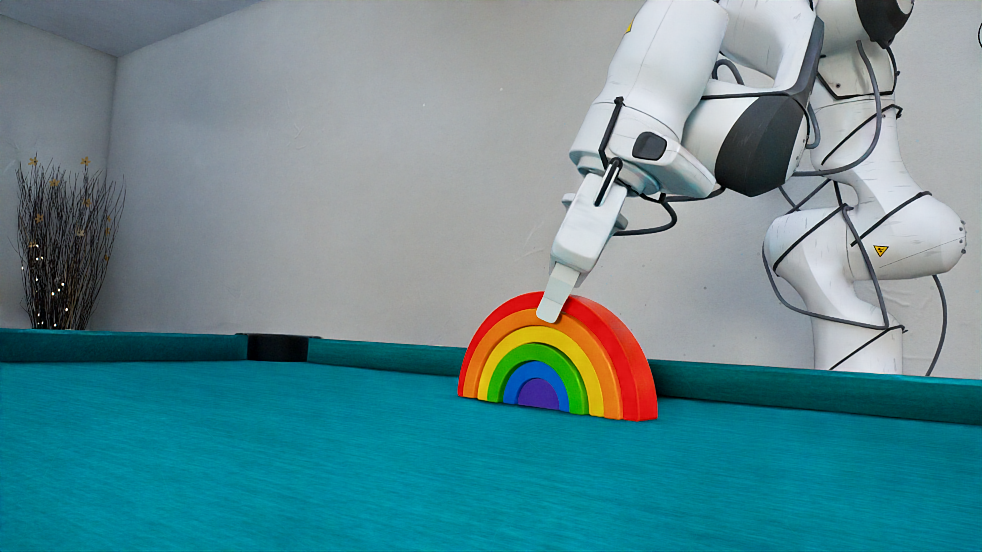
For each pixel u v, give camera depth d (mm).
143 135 3579
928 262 854
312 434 368
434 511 222
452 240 2306
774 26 701
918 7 1581
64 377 633
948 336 1482
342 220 2630
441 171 2367
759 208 1739
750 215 1750
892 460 373
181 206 3296
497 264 2189
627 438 409
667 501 252
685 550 193
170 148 3410
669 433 441
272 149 2931
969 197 1487
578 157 585
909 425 561
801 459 362
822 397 649
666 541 201
